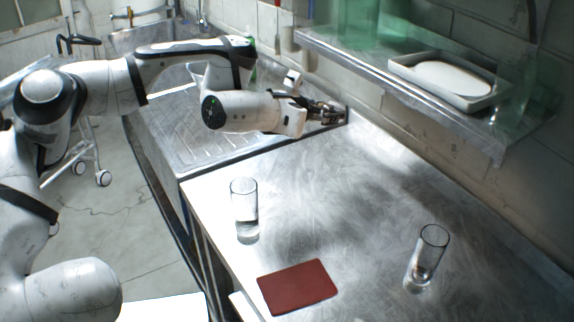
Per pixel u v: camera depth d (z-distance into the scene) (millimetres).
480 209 893
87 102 613
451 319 696
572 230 667
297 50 1432
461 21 768
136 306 813
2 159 452
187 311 811
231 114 699
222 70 738
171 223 1875
